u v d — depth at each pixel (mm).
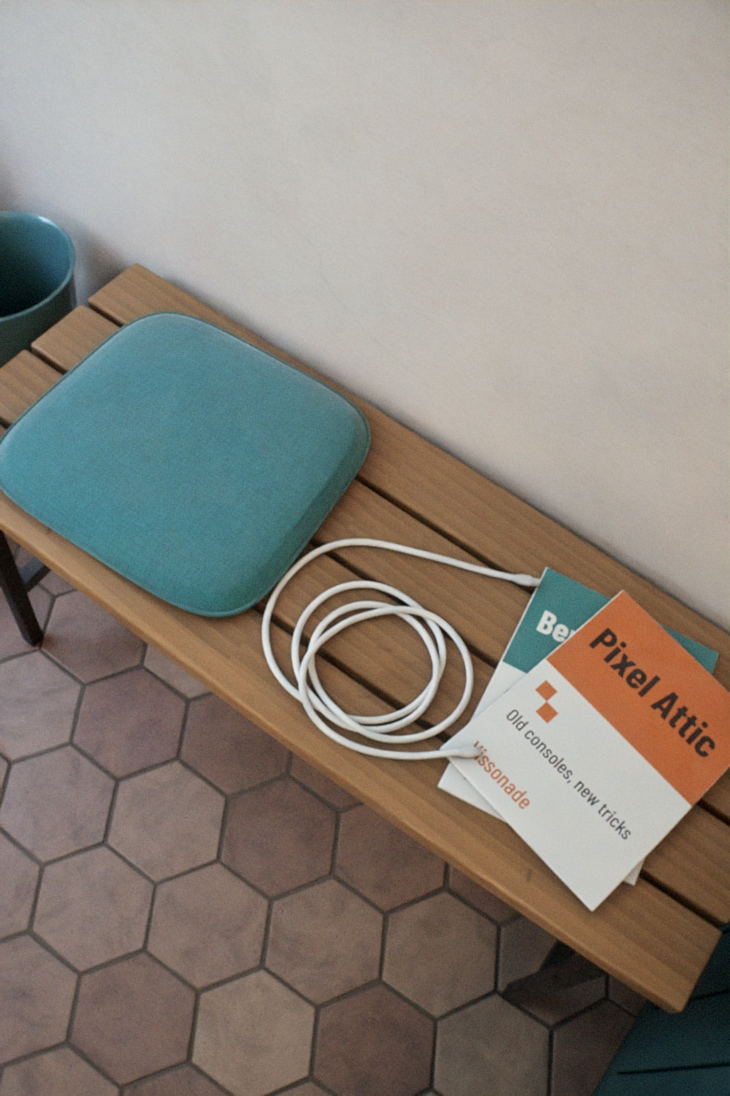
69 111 1140
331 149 940
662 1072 1006
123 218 1235
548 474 1091
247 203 1072
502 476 1144
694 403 891
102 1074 1143
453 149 852
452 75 795
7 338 1196
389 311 1061
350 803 1367
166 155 1094
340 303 1100
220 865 1301
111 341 1125
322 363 1201
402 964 1257
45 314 1203
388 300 1049
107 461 1029
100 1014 1180
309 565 1029
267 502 1025
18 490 1016
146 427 1060
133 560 982
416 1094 1173
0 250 1302
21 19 1066
